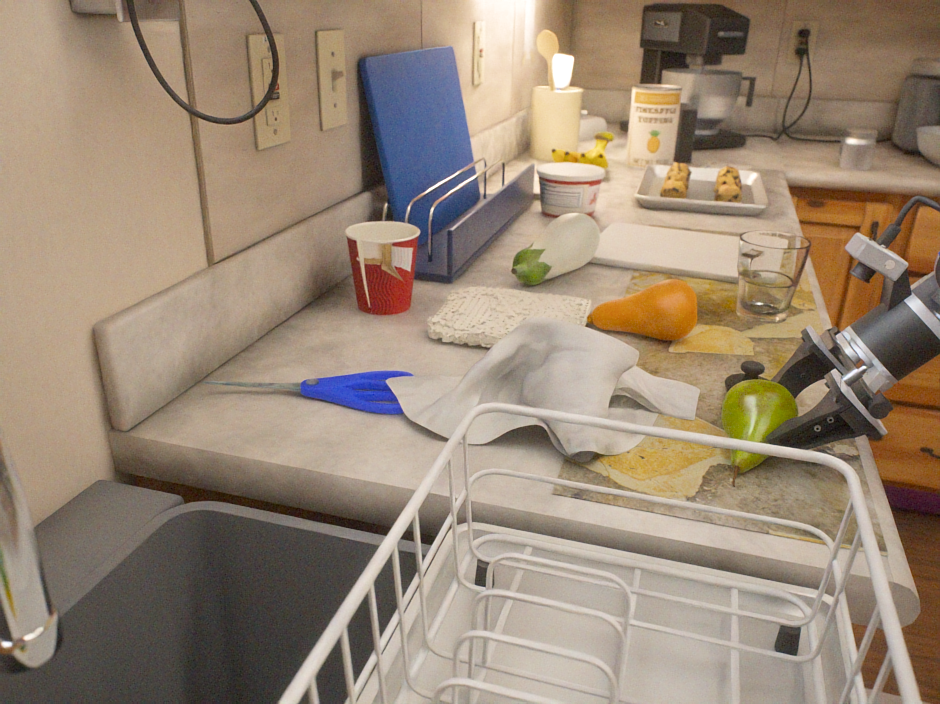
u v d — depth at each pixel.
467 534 0.585
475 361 0.834
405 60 1.167
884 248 0.600
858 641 1.728
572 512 0.589
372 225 0.976
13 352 0.582
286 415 0.718
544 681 0.442
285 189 0.910
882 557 0.548
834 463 0.467
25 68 0.560
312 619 0.645
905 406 2.001
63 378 0.632
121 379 0.665
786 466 0.652
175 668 0.654
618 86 2.484
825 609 0.521
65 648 0.532
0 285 0.563
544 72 2.160
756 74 2.359
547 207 1.397
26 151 0.570
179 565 0.642
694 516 0.586
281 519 0.625
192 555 0.647
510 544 0.580
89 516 0.624
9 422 0.587
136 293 0.702
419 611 0.505
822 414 0.589
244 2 0.786
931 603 1.843
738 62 2.361
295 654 0.665
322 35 0.936
